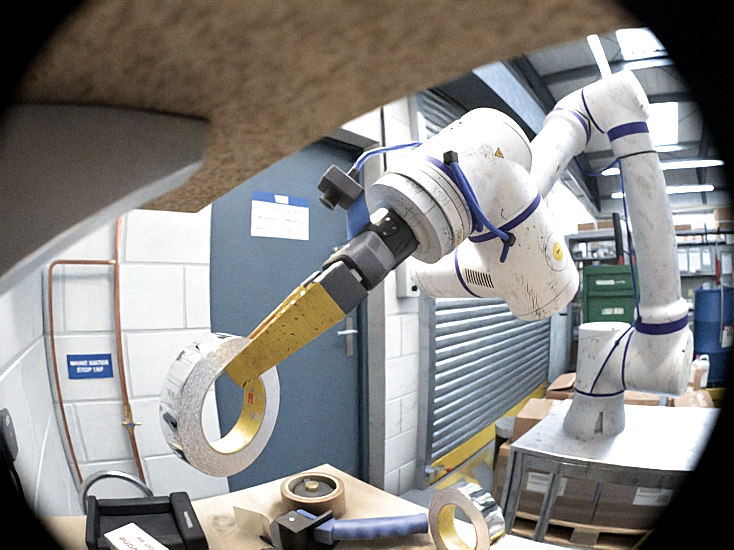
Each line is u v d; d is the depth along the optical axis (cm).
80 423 83.3
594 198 746.2
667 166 396.0
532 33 5.2
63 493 54.1
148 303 104.9
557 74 425.2
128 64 5.6
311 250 171.0
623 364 62.0
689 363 50.0
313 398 168.4
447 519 36.7
